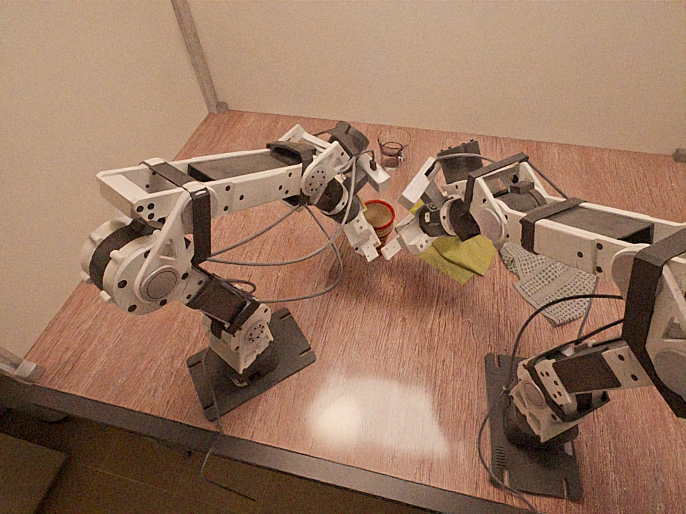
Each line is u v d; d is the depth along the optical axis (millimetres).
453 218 574
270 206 952
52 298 770
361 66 1022
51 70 693
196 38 1052
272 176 444
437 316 750
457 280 796
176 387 682
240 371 607
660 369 318
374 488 579
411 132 1118
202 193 364
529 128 1050
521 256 801
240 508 1267
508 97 997
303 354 712
